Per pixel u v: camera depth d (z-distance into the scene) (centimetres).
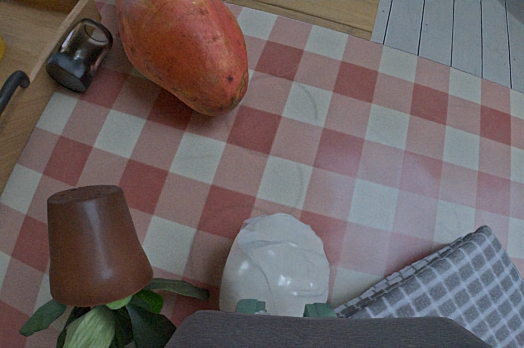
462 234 28.4
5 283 19.1
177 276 22.8
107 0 30.2
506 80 138.1
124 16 21.8
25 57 25.5
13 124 21.4
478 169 31.1
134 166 25.1
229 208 25.5
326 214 26.9
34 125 24.0
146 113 26.8
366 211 27.6
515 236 29.3
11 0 27.2
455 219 28.8
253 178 26.8
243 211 25.7
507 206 30.3
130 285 15.4
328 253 25.8
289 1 72.9
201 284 23.0
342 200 27.5
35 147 23.5
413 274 22.9
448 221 28.6
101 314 14.0
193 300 22.5
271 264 16.8
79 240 14.0
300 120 29.4
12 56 25.2
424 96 32.9
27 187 22.2
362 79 32.2
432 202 29.0
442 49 136.8
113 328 14.1
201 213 24.9
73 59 23.3
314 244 19.7
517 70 142.0
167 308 21.8
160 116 27.0
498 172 31.4
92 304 13.8
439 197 29.3
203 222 24.7
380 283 24.7
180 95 23.4
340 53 32.9
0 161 20.7
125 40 22.9
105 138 25.3
